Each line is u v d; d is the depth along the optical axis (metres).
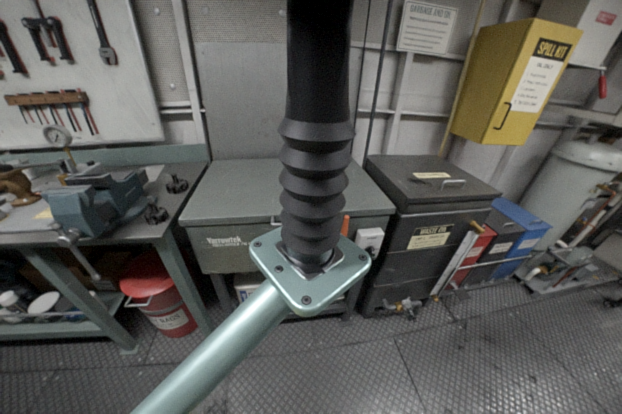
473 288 1.443
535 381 0.963
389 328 1.237
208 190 0.823
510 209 1.395
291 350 1.124
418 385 0.977
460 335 1.186
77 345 1.045
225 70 0.904
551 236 1.361
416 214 0.857
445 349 1.121
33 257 0.628
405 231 0.894
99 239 0.582
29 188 0.702
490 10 0.925
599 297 1.379
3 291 0.993
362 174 0.993
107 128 0.921
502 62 0.833
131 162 1.045
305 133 0.077
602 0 0.733
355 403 0.919
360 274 0.118
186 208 0.713
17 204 0.673
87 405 0.839
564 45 0.758
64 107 0.817
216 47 0.849
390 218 0.924
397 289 1.153
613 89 1.287
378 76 0.895
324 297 0.104
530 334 1.172
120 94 0.857
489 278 1.454
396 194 0.884
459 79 1.128
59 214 0.480
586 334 1.154
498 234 1.161
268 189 0.843
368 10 0.838
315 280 0.112
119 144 1.062
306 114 0.075
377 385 0.982
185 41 0.821
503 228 1.202
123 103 0.878
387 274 1.052
